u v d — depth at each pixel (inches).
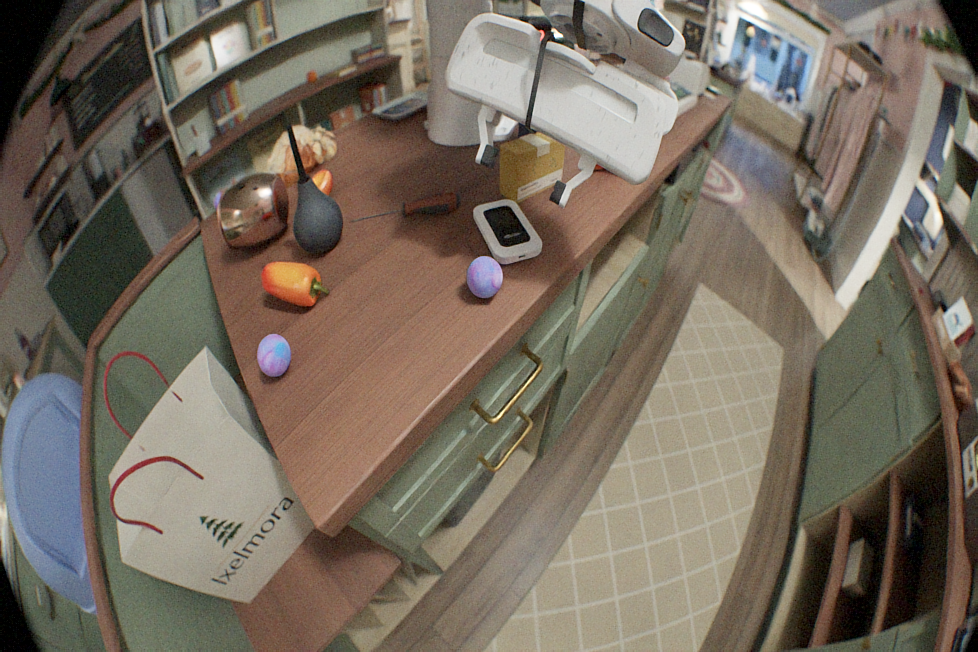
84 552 6.53
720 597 34.23
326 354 11.69
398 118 24.10
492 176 18.56
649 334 59.50
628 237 35.29
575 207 16.93
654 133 8.85
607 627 34.08
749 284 69.08
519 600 36.58
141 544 7.33
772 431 47.82
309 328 12.36
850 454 28.65
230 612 14.30
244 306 13.10
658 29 7.11
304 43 48.17
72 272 38.83
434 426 11.43
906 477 16.18
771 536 37.88
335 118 60.99
